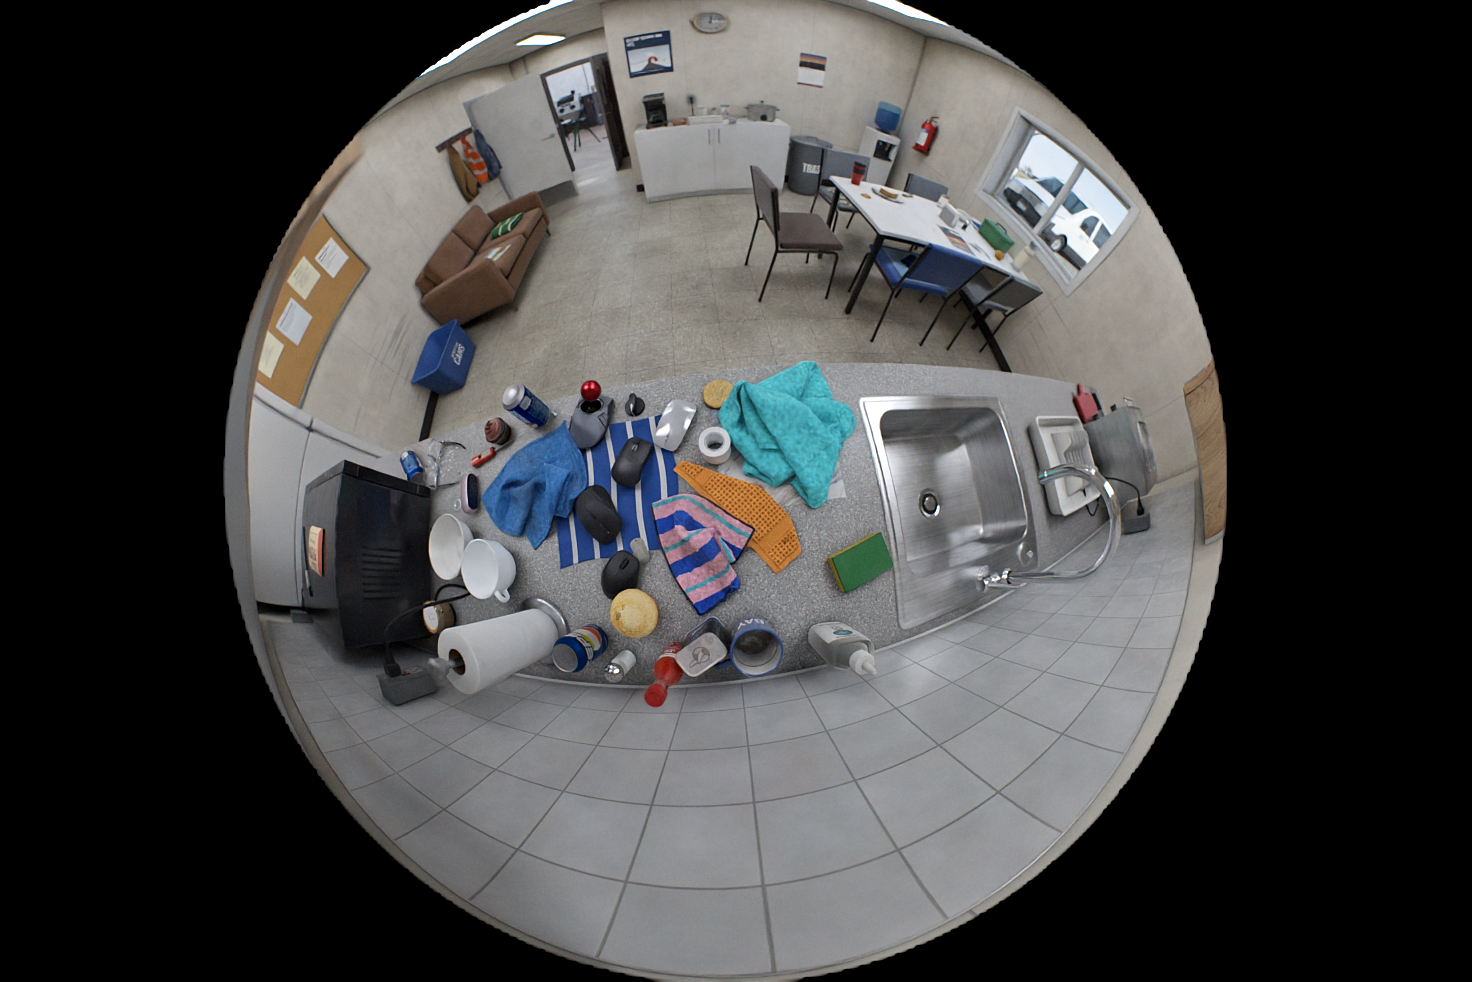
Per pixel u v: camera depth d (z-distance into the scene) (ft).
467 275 4.190
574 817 0.408
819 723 0.925
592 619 1.584
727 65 2.867
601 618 1.587
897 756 0.582
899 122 4.132
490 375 5.535
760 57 2.508
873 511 1.733
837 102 3.985
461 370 5.305
